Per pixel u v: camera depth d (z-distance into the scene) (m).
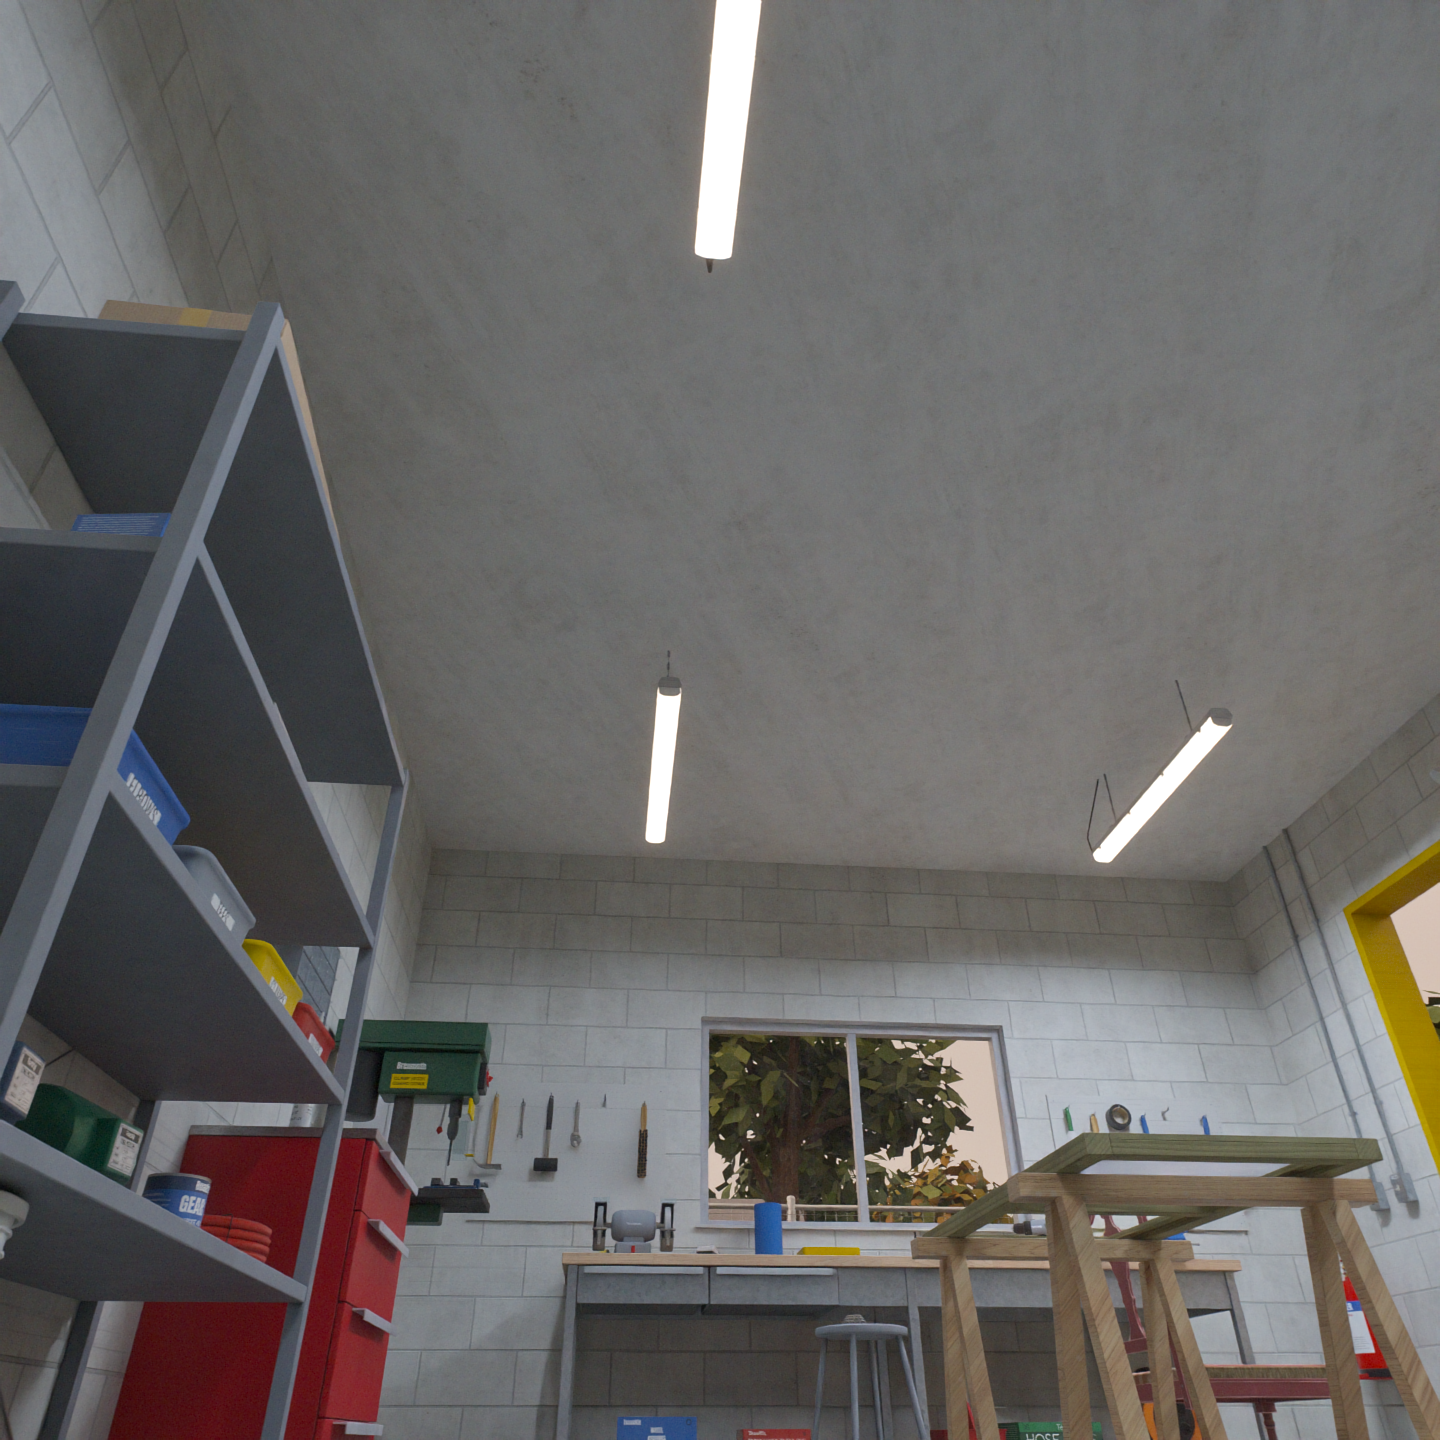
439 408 3.371
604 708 4.749
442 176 2.755
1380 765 5.008
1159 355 3.215
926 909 5.943
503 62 2.528
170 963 1.715
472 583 4.057
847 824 5.646
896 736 4.945
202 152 2.459
